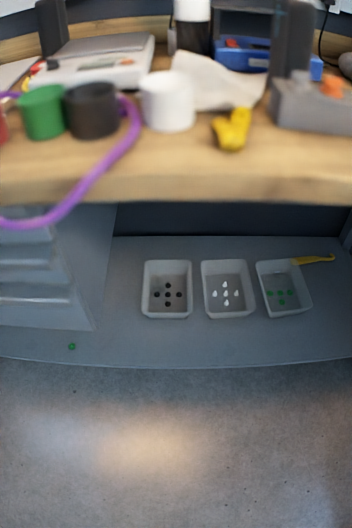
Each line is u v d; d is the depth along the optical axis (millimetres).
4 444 919
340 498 759
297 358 945
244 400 1033
